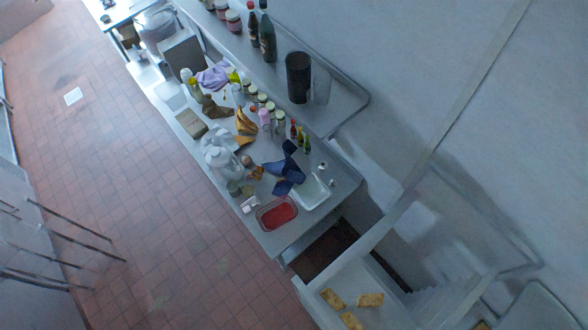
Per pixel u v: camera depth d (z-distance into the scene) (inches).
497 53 26.97
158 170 115.24
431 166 41.37
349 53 45.58
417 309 60.90
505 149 32.89
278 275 95.70
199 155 76.39
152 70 110.46
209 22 60.09
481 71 29.60
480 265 50.58
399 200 54.68
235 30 57.23
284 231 66.40
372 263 90.52
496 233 42.41
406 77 39.14
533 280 40.49
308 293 34.11
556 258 34.90
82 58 149.36
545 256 36.43
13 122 131.12
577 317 36.19
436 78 35.21
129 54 135.99
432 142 42.50
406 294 82.62
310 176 71.85
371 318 50.71
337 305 50.57
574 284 34.15
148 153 119.09
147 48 99.19
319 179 71.37
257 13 59.64
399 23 34.58
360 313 51.18
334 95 49.73
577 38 20.14
